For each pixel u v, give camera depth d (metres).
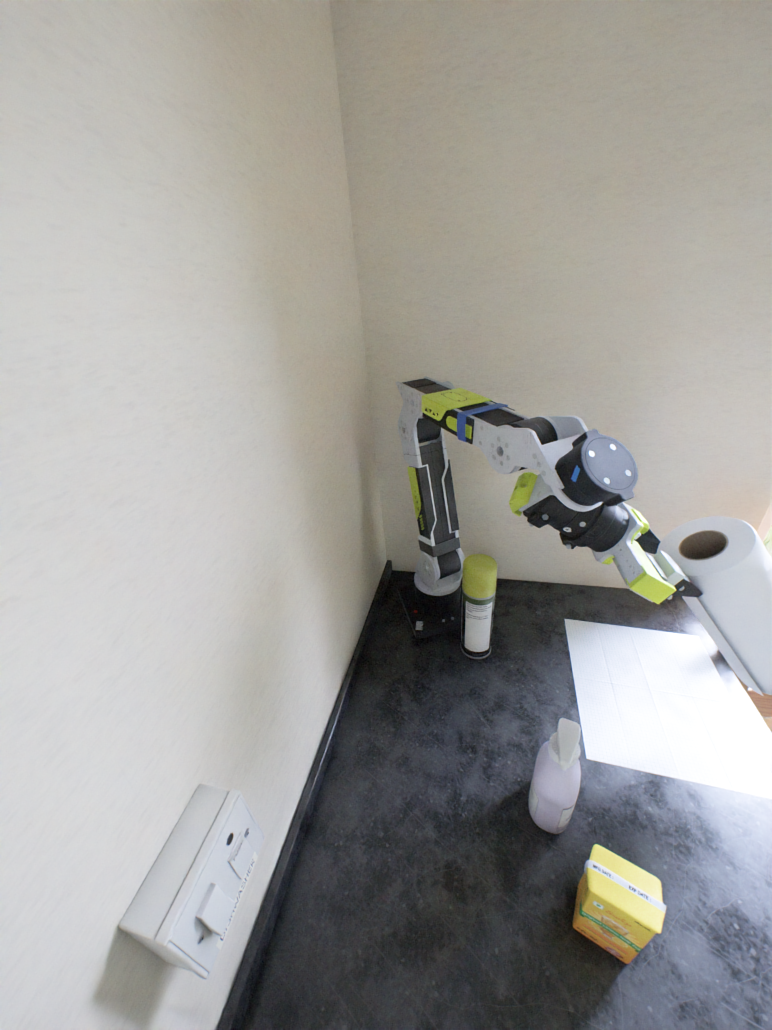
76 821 0.214
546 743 0.481
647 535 0.468
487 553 0.859
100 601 0.222
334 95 0.515
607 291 0.574
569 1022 0.350
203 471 0.301
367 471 0.743
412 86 0.509
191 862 0.266
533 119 0.500
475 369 0.670
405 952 0.395
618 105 0.477
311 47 0.445
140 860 0.258
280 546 0.424
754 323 0.555
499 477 0.761
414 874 0.448
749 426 0.622
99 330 0.215
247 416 0.354
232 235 0.323
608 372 0.627
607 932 0.367
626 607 0.776
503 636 0.738
